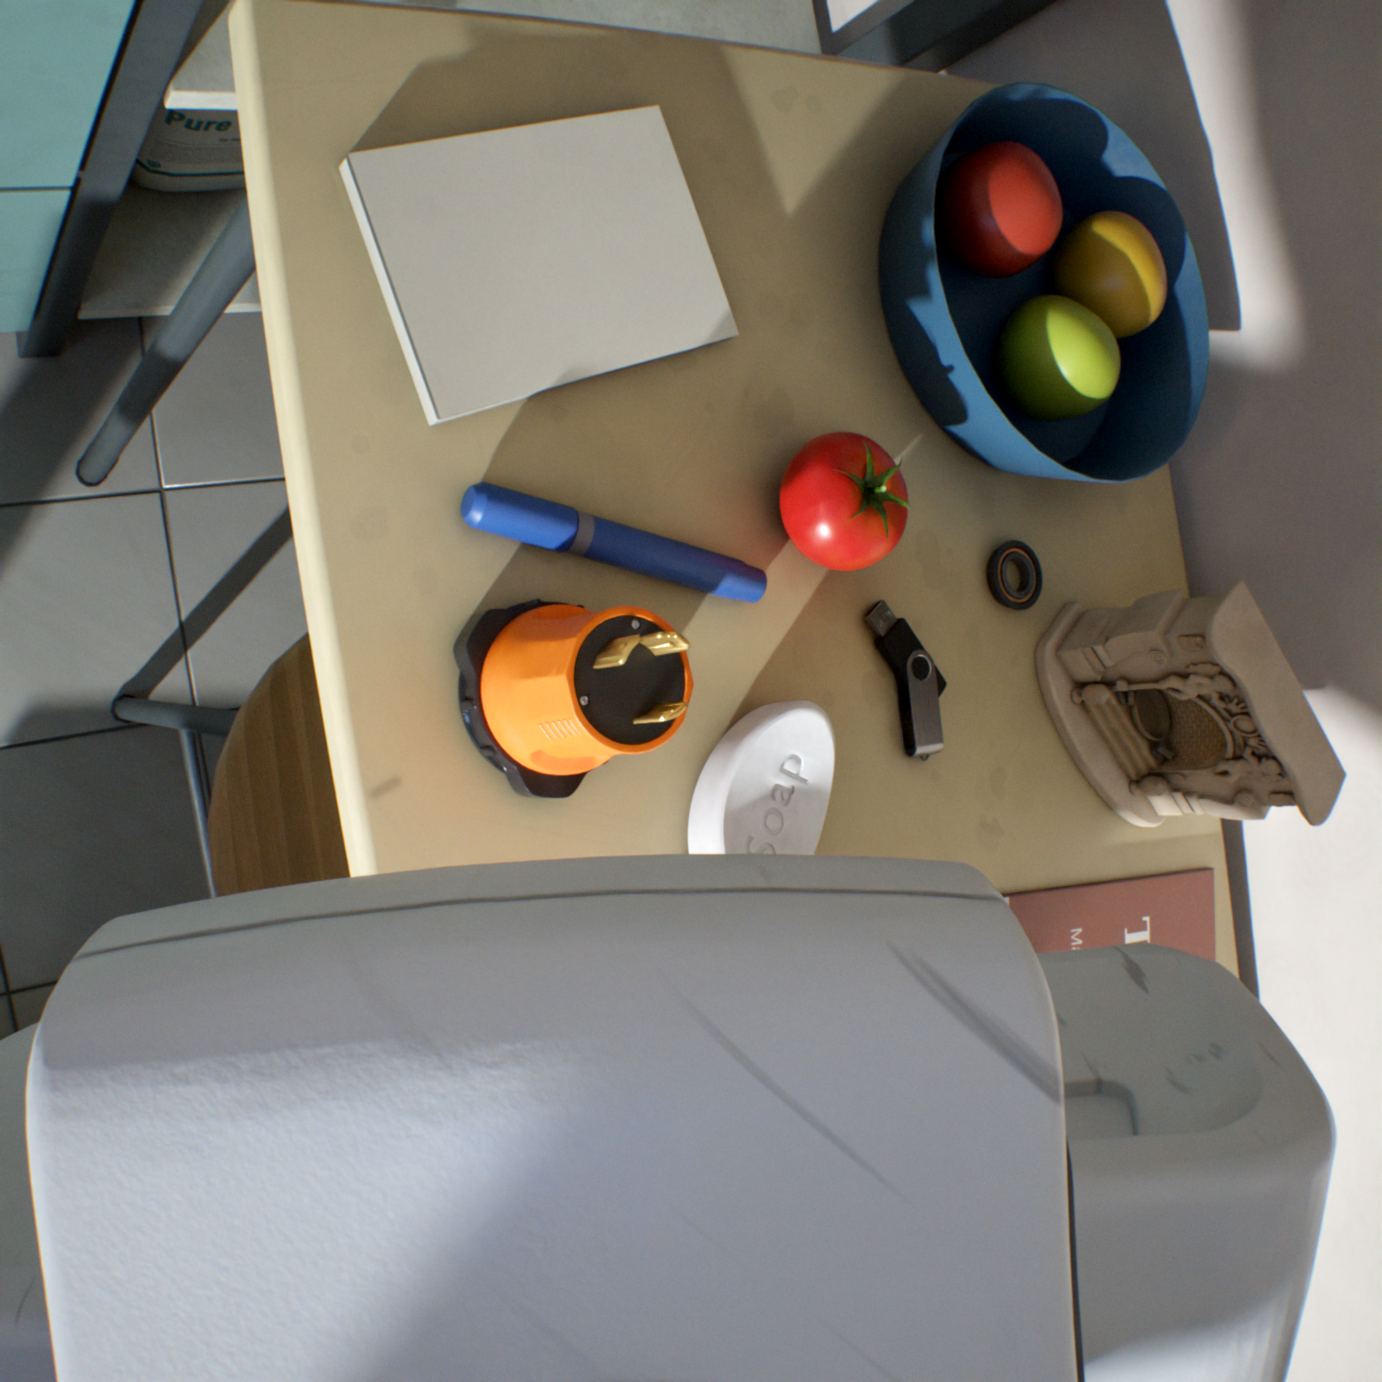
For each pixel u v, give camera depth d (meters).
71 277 0.915
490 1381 0.073
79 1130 0.073
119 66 0.629
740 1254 0.074
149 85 0.657
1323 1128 0.152
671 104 0.563
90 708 1.099
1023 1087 0.076
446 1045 0.073
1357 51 0.608
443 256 0.490
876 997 0.076
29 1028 0.199
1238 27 0.662
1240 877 0.756
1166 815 0.697
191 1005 0.075
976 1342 0.075
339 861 0.759
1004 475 0.656
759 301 0.581
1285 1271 0.149
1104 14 0.733
